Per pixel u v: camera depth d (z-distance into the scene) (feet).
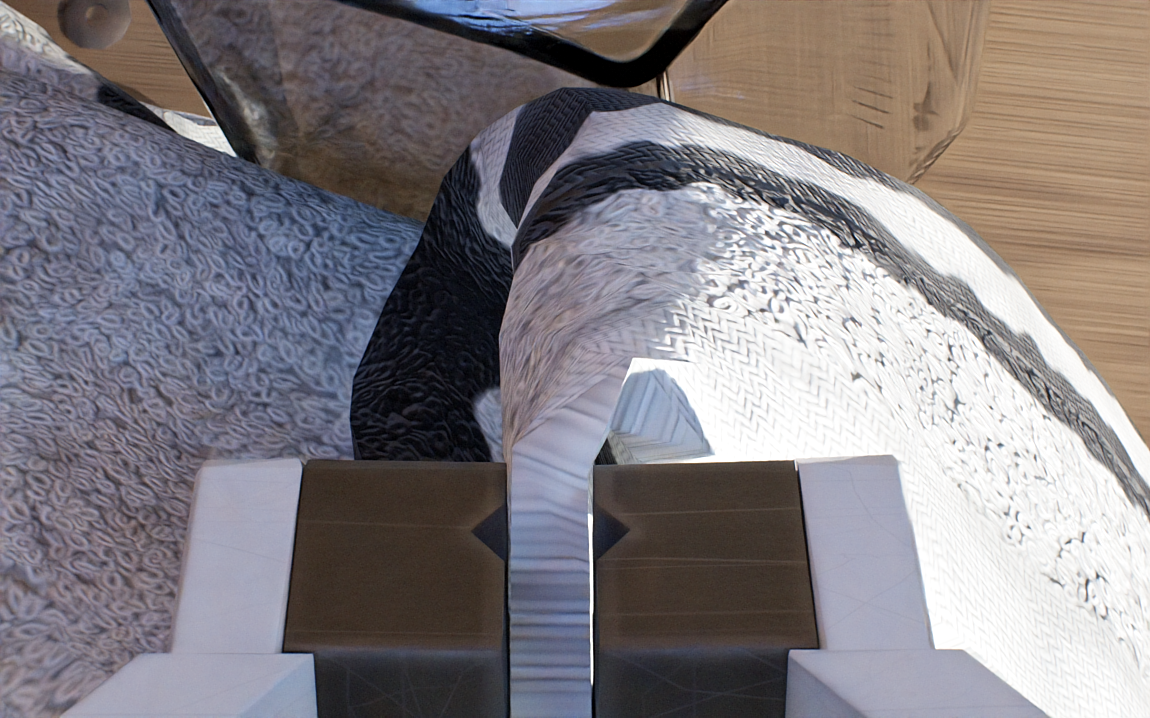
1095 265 0.977
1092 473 0.658
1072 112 0.990
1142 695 0.607
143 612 0.660
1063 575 0.596
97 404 0.731
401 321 0.690
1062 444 0.647
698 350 0.495
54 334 0.744
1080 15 0.998
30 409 0.716
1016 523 0.585
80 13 1.023
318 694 0.423
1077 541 0.618
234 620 0.424
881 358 0.560
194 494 0.452
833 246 0.596
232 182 0.805
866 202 0.640
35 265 0.758
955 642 0.532
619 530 0.447
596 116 0.617
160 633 0.656
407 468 0.459
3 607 0.655
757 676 0.422
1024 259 0.979
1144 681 0.613
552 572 0.456
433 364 0.680
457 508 0.449
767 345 0.517
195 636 0.421
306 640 0.421
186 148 0.814
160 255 0.775
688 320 0.500
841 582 0.432
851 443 0.524
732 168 0.607
